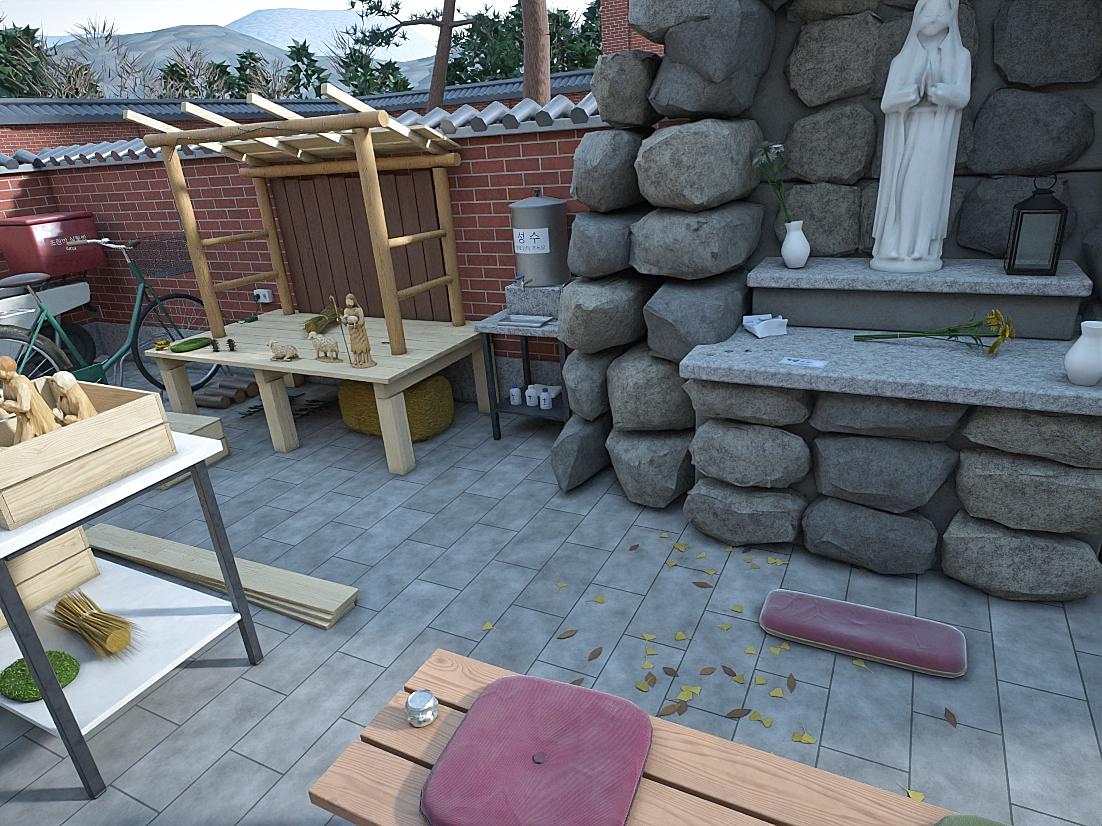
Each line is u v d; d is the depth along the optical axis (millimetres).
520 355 3805
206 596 2119
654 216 2523
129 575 2258
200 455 1812
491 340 3823
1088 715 1723
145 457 1720
